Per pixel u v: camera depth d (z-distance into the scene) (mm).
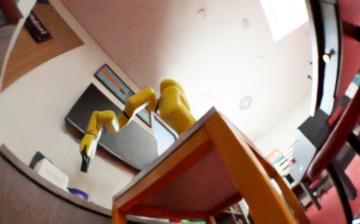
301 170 1252
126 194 247
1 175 78
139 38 1947
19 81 425
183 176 261
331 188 1587
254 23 2154
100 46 1834
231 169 130
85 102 899
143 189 216
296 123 3602
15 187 103
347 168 1524
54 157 516
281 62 2784
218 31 2150
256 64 2678
